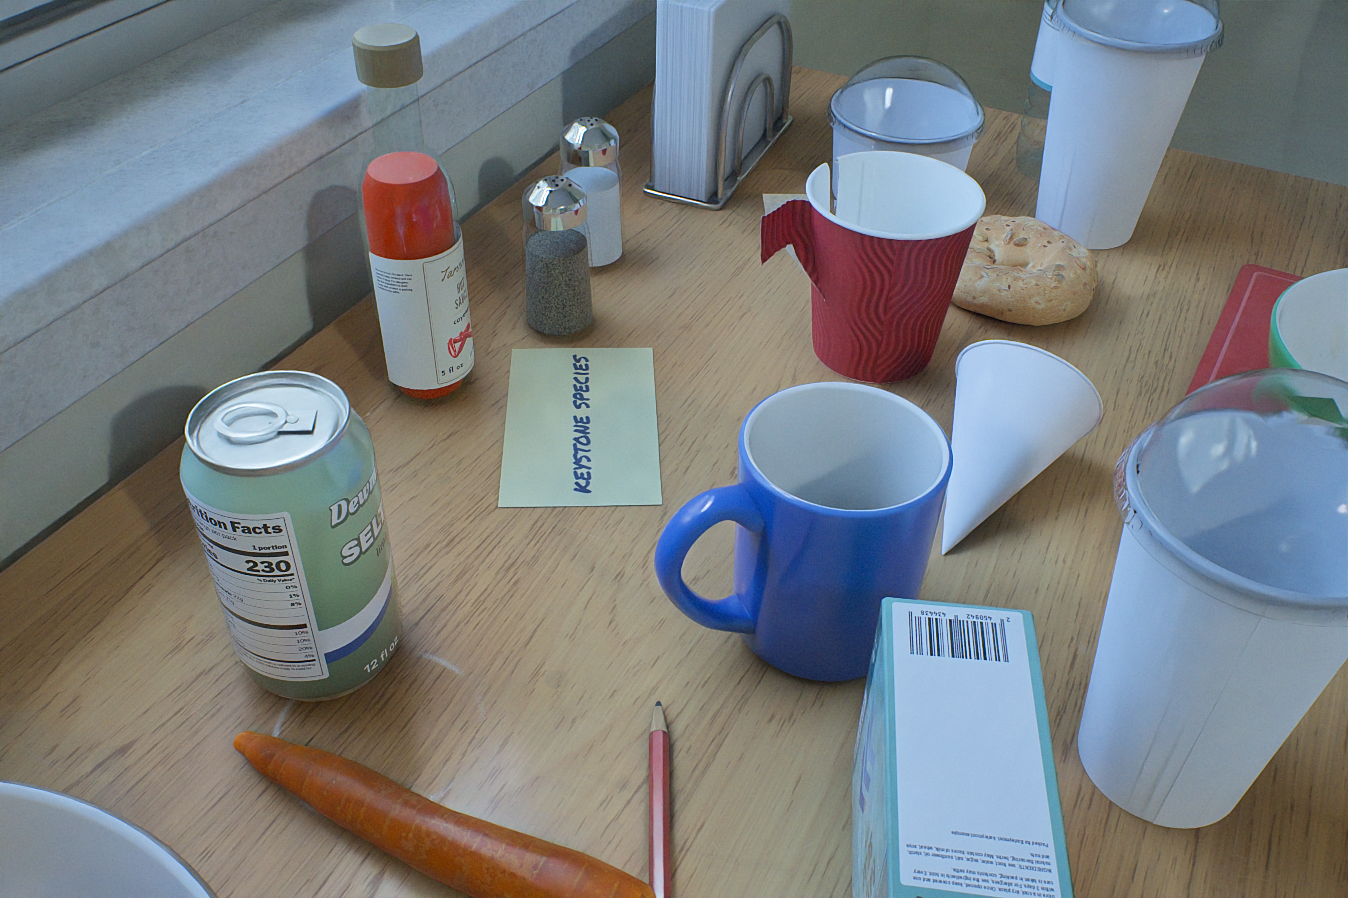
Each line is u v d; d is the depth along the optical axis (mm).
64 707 478
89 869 352
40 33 591
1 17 560
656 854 427
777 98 872
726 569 543
